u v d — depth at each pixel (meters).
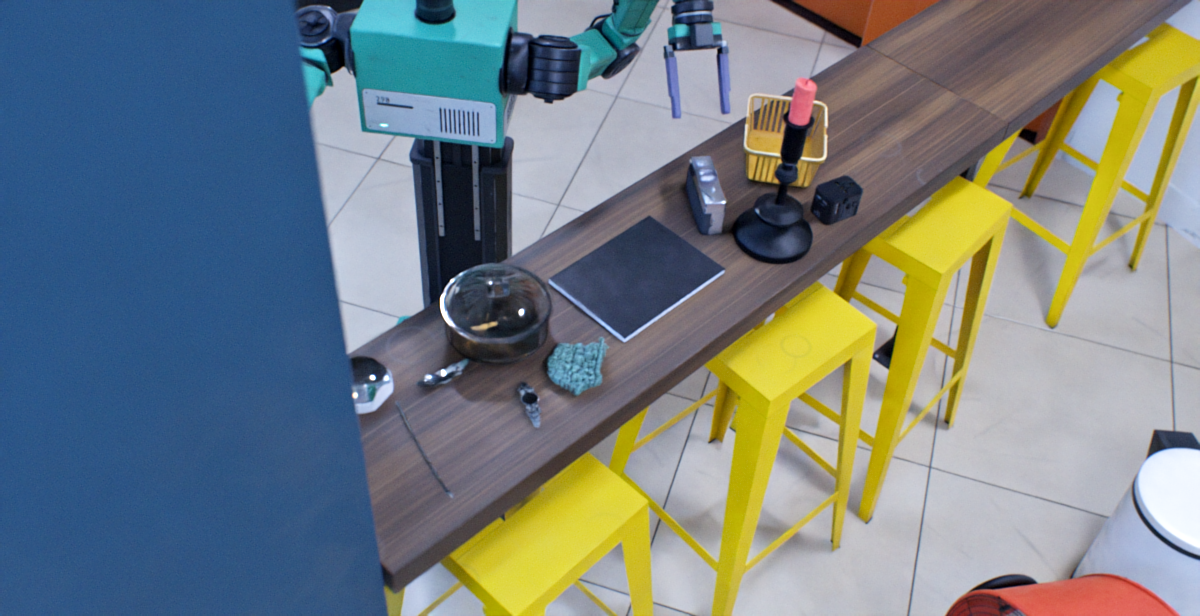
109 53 0.787
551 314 1.771
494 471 1.562
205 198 0.917
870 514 2.757
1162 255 3.507
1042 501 2.847
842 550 2.718
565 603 2.583
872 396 3.054
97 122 0.810
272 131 0.928
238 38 0.855
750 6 4.369
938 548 2.736
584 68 1.943
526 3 4.300
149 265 0.915
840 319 2.179
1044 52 2.356
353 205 3.469
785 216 1.853
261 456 1.154
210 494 1.130
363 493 1.327
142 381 0.980
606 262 1.842
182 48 0.825
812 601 2.620
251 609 1.296
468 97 1.922
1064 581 1.990
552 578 1.763
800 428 2.966
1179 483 2.365
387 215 3.446
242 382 1.071
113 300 0.909
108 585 1.097
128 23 0.784
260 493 1.187
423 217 2.378
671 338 1.749
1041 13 2.461
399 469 1.556
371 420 1.611
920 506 2.818
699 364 1.765
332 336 1.128
